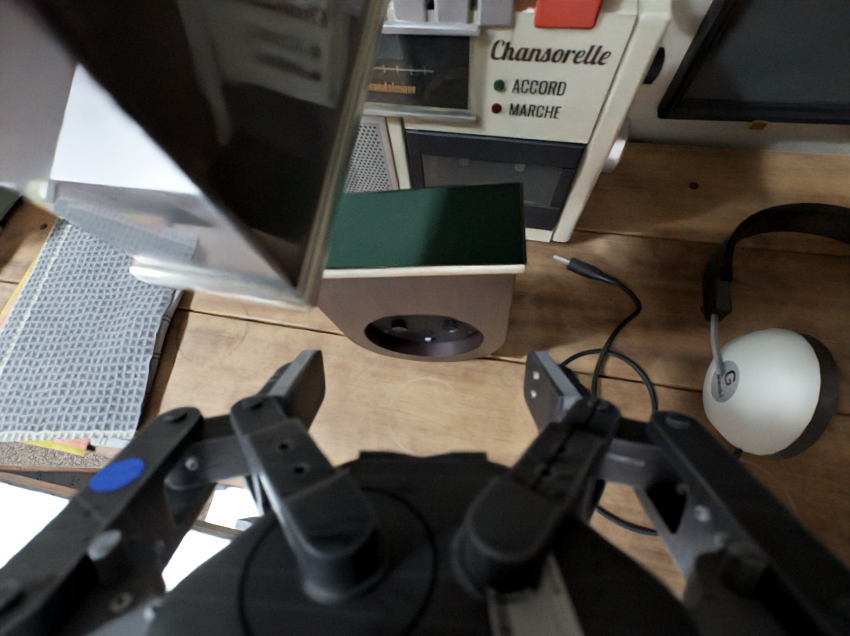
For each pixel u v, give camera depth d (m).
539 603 0.055
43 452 1.052
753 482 0.077
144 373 0.300
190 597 0.056
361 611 0.054
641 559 0.231
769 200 0.320
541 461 0.076
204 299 0.338
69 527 0.067
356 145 0.267
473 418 0.274
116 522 0.070
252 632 0.052
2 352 0.326
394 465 0.083
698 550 0.078
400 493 0.075
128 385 0.299
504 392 0.279
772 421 0.199
